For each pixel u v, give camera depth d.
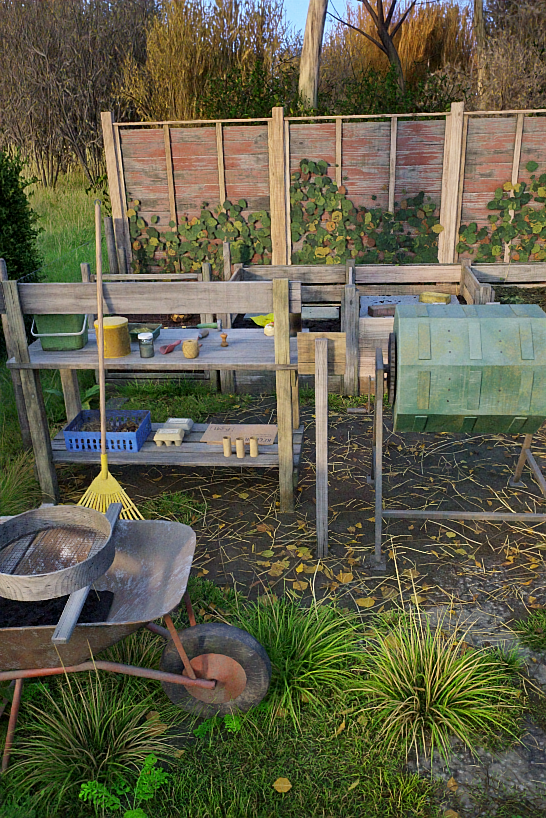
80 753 2.323
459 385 3.038
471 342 3.029
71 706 2.310
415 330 3.080
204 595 3.077
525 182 5.484
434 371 3.024
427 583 3.135
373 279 5.669
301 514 3.694
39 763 2.157
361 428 4.644
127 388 5.289
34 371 3.551
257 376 5.195
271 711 2.431
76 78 16.200
